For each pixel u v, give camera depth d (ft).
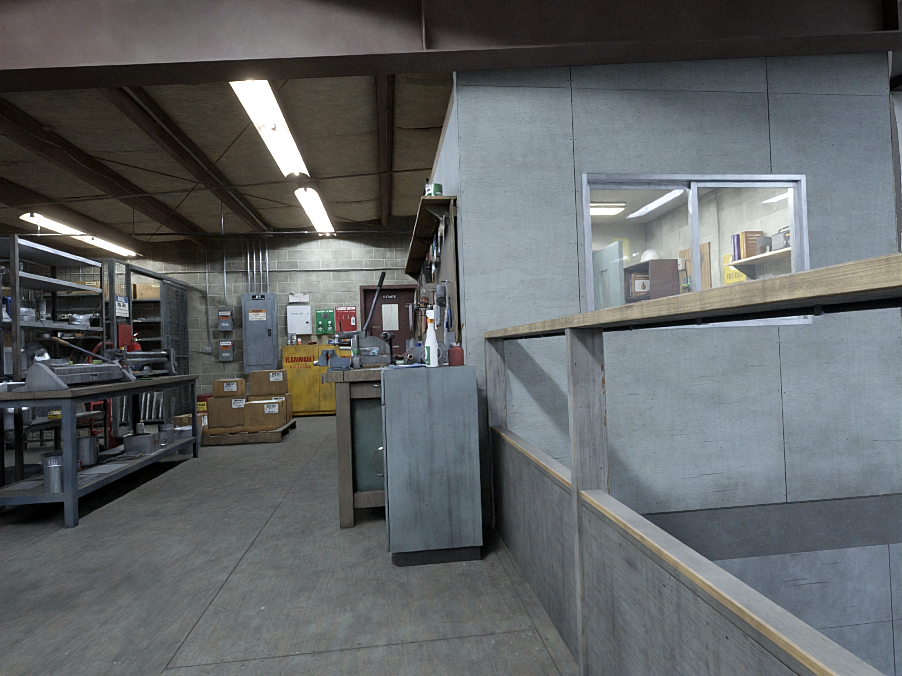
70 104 13.227
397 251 29.003
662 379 9.918
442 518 7.895
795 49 9.899
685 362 9.982
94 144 15.616
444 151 11.653
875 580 10.384
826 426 10.320
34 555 8.869
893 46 10.219
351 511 9.673
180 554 8.668
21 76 8.020
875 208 10.550
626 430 9.810
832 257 10.410
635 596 3.951
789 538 10.174
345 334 18.709
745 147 10.225
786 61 10.372
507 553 8.203
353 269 28.603
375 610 6.556
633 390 9.842
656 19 9.439
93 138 15.183
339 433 9.675
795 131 10.365
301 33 8.658
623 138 9.918
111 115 14.072
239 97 12.654
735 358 10.110
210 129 15.508
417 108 15.979
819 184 10.407
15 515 11.256
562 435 9.656
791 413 10.232
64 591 7.432
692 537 9.928
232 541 9.185
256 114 13.806
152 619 6.539
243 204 23.402
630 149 9.931
